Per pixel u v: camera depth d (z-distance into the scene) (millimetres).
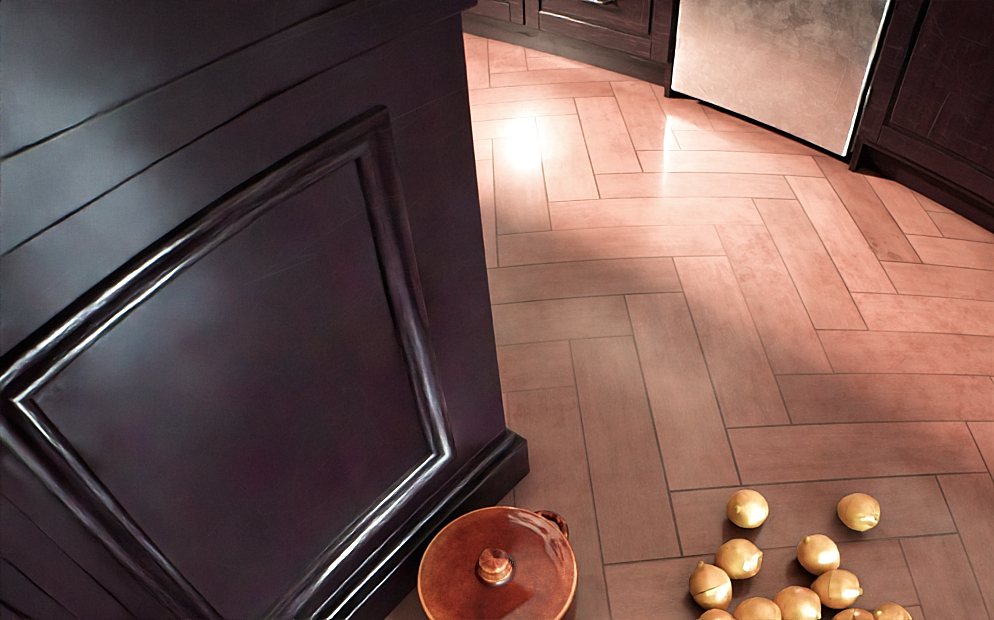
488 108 1757
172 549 638
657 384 1270
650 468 1188
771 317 1364
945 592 1105
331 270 604
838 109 1515
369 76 483
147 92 344
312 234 556
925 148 1453
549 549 988
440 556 981
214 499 654
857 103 1471
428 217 661
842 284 1427
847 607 1088
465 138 622
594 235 1465
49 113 314
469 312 822
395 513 928
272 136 453
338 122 493
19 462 433
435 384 834
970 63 1234
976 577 1120
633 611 1075
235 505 685
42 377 407
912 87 1352
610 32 1693
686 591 1092
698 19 1521
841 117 1529
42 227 350
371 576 976
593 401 1248
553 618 952
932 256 1506
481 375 929
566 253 1434
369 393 765
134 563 583
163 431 549
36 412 418
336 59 439
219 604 748
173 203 423
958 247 1537
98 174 358
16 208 333
